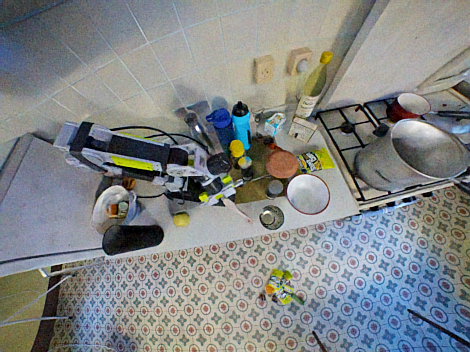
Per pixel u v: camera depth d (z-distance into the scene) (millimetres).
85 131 221
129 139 266
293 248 1201
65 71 298
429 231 1017
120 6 227
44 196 414
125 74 353
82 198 552
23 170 369
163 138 650
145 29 272
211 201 457
